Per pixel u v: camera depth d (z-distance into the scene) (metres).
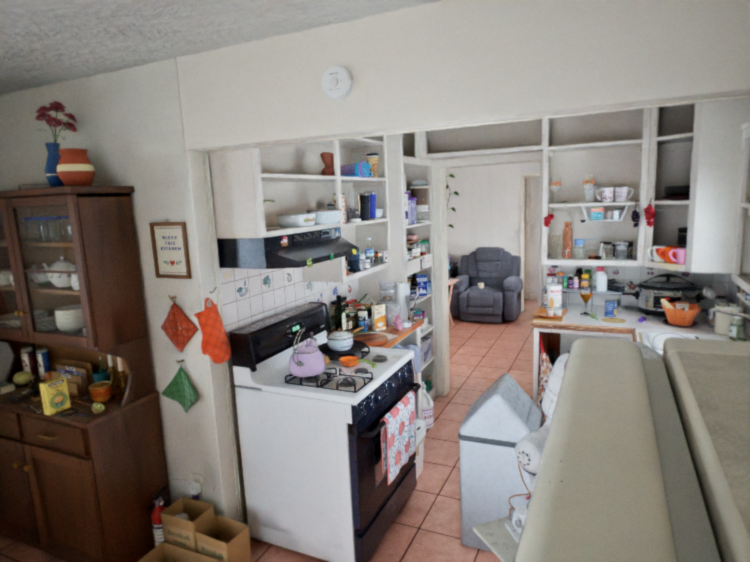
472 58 1.722
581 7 1.560
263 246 2.407
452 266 7.783
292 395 2.433
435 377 4.552
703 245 3.076
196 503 2.637
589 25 1.559
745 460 0.221
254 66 2.090
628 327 3.226
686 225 3.569
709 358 0.351
